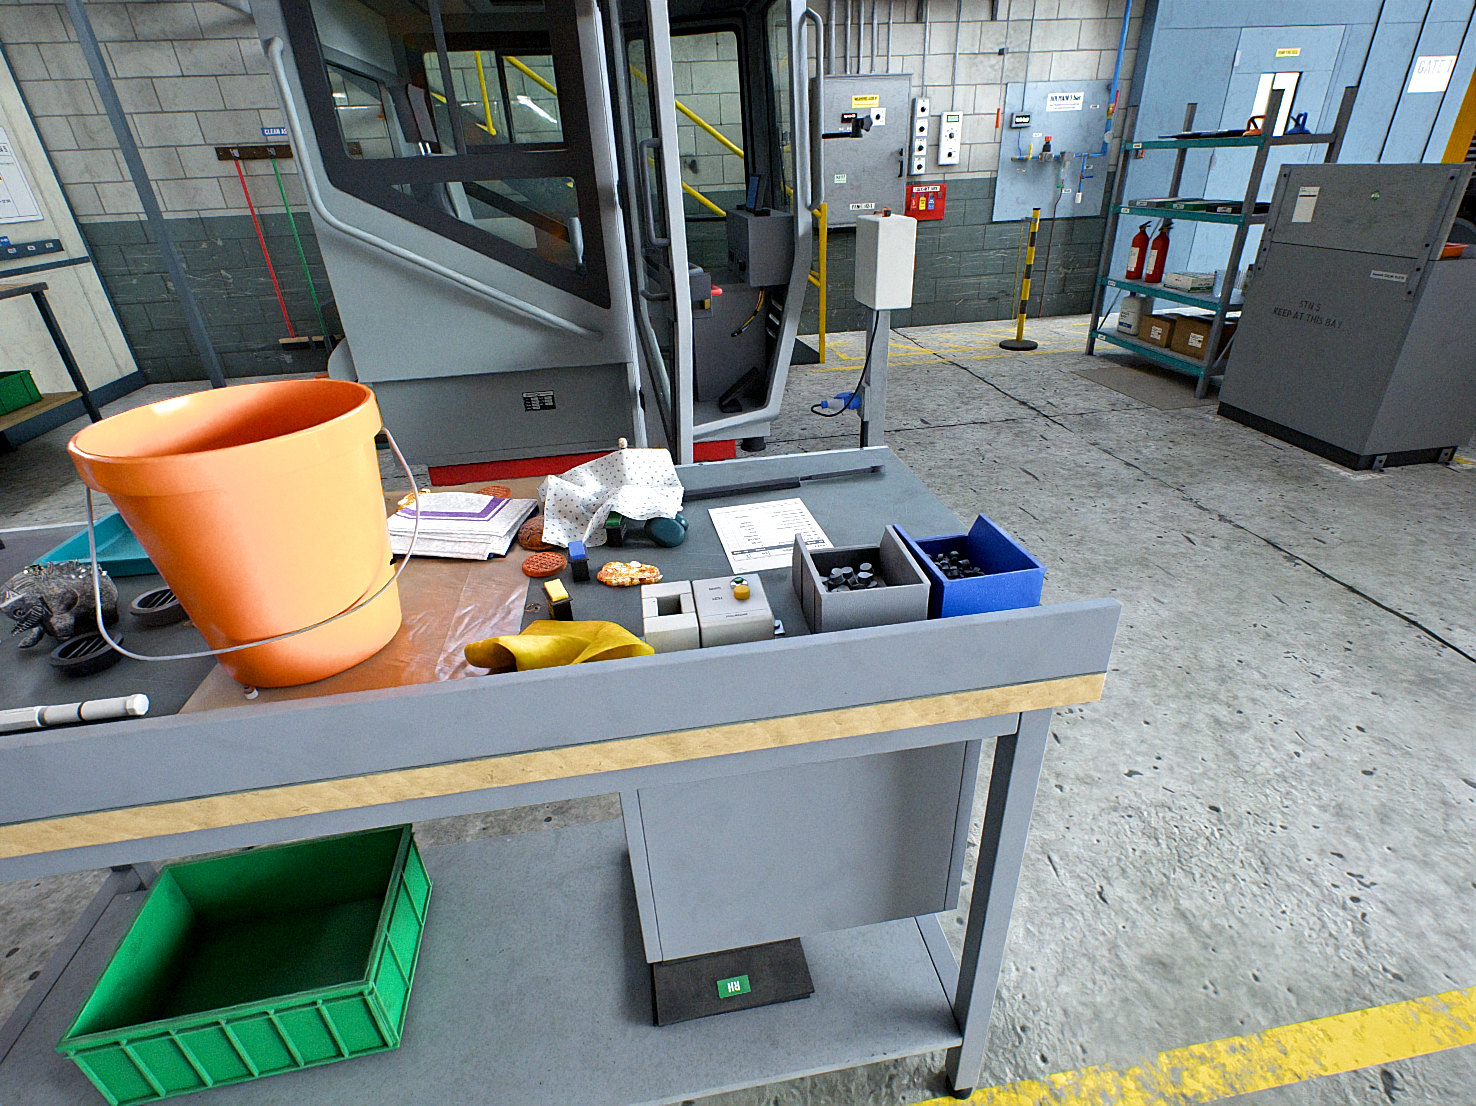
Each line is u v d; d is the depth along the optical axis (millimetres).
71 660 810
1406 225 3006
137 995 1133
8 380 3933
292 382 846
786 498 1179
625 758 714
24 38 4699
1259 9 5614
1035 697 763
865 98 5409
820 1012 1152
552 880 1385
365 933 1295
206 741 631
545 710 673
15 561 1044
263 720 631
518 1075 1090
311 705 637
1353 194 3208
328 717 640
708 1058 1100
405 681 791
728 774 786
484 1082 1083
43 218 4854
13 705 784
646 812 881
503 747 685
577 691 669
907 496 1167
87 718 747
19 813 635
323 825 731
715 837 920
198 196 5227
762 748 736
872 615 775
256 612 728
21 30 4680
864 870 994
